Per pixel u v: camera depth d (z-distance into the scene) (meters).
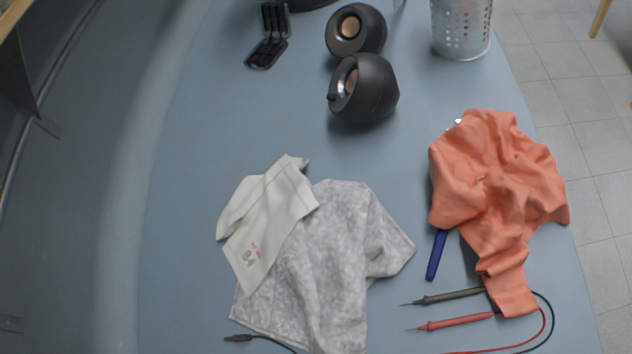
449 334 0.426
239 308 0.434
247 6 0.726
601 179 1.442
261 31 0.671
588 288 1.268
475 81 0.578
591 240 1.341
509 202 0.433
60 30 0.258
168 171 0.535
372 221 0.470
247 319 0.429
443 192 0.430
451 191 0.426
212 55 0.655
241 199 0.496
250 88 0.598
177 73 0.640
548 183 0.450
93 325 0.323
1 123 0.171
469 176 0.468
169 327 0.423
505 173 0.484
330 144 0.537
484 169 0.496
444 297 0.434
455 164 0.467
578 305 0.434
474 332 0.426
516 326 0.428
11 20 0.087
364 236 0.441
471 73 0.586
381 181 0.509
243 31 0.679
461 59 0.595
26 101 0.207
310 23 0.666
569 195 1.417
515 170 0.473
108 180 0.413
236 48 0.655
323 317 0.415
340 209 0.463
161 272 0.459
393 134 0.540
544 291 0.443
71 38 0.286
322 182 0.478
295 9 0.677
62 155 0.301
